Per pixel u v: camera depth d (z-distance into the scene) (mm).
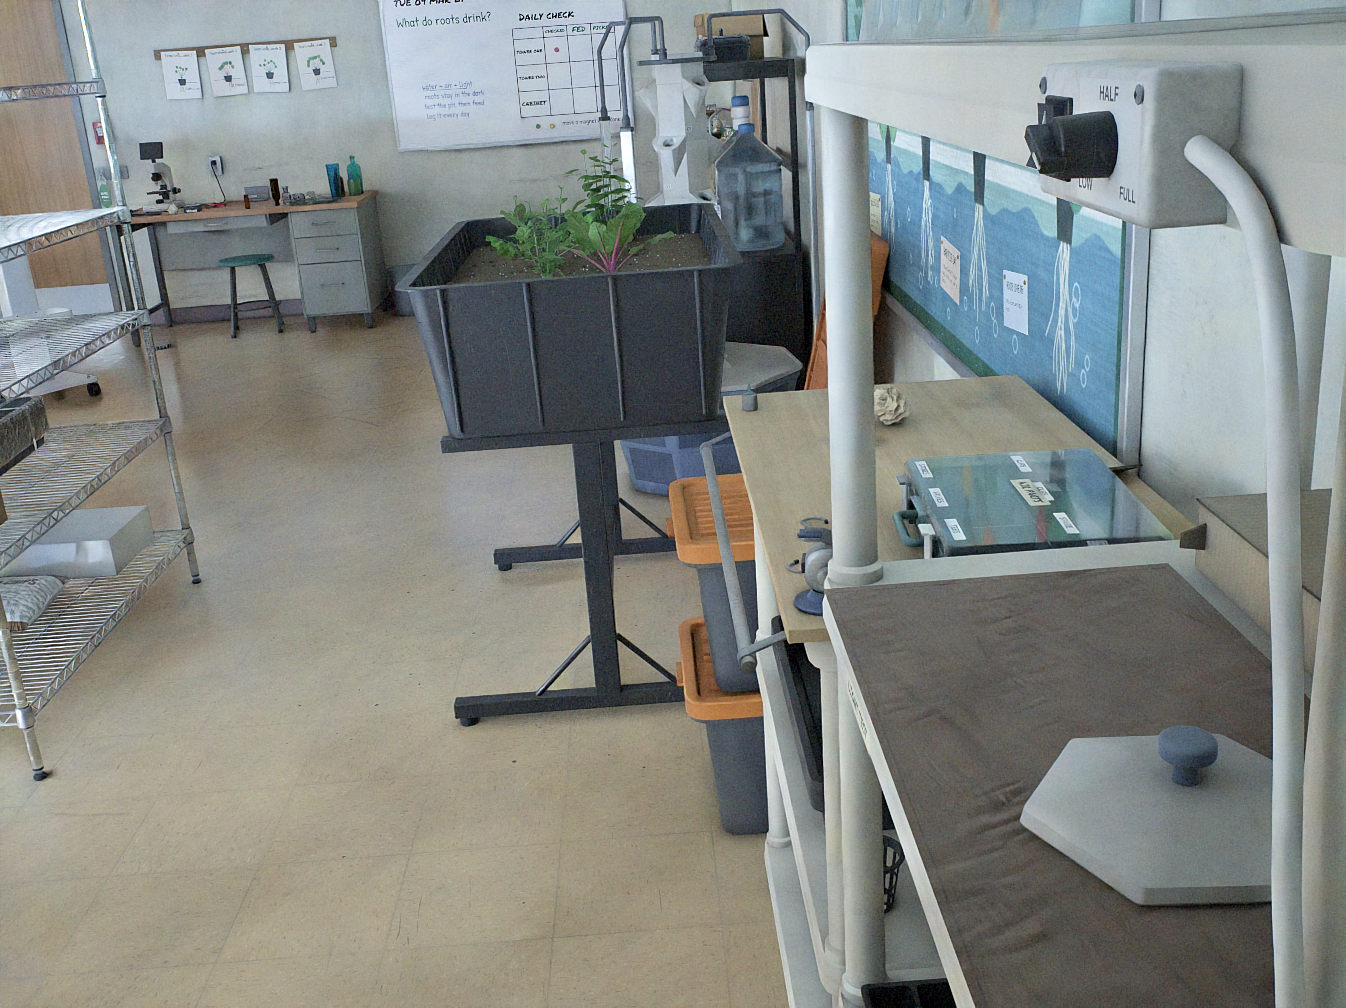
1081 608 1125
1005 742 926
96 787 3032
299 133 8369
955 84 592
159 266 8496
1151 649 1044
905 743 934
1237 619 1088
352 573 4202
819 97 1008
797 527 1620
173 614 3983
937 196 2893
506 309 2818
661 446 4576
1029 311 2263
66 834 2850
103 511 4029
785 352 4876
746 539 2423
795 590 1437
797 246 5198
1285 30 443
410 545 4409
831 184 1103
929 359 3174
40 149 8462
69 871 2714
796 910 2268
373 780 2977
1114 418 1884
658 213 3880
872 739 989
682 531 2486
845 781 1291
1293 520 301
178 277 8636
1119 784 810
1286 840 321
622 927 2418
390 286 8399
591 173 8501
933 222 2952
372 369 6999
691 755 2984
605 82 8311
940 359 3054
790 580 1464
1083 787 815
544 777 2938
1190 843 756
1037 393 2120
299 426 5984
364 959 2382
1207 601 1121
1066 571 1202
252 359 7462
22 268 6690
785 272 5234
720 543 1764
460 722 3204
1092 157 338
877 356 3896
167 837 2811
